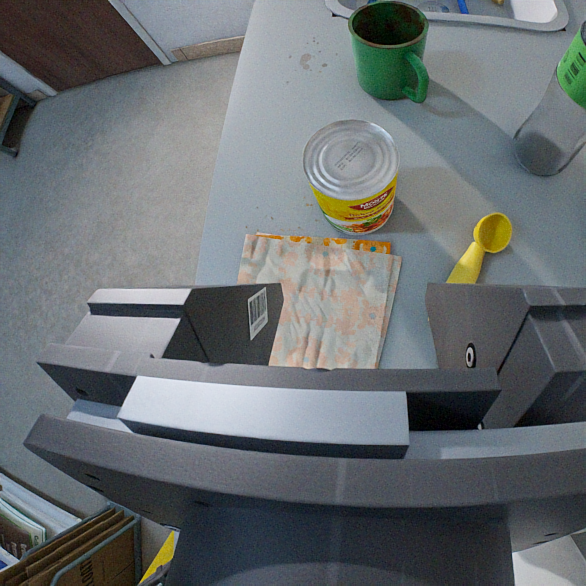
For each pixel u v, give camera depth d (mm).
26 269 1665
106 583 1088
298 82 389
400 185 345
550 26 314
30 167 1783
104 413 52
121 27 1314
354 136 259
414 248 334
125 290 73
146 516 73
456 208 328
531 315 55
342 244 348
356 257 342
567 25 312
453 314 105
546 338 50
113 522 1259
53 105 1824
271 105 393
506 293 65
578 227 294
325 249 351
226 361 89
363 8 283
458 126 337
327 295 344
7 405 1602
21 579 767
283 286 356
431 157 340
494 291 71
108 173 1590
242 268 366
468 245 321
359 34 313
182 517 59
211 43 1445
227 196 390
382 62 293
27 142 1837
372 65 304
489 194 321
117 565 1176
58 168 1703
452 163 334
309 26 399
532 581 129
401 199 343
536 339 52
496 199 319
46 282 1607
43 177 1730
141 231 1486
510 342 62
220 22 1310
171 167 1493
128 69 1657
